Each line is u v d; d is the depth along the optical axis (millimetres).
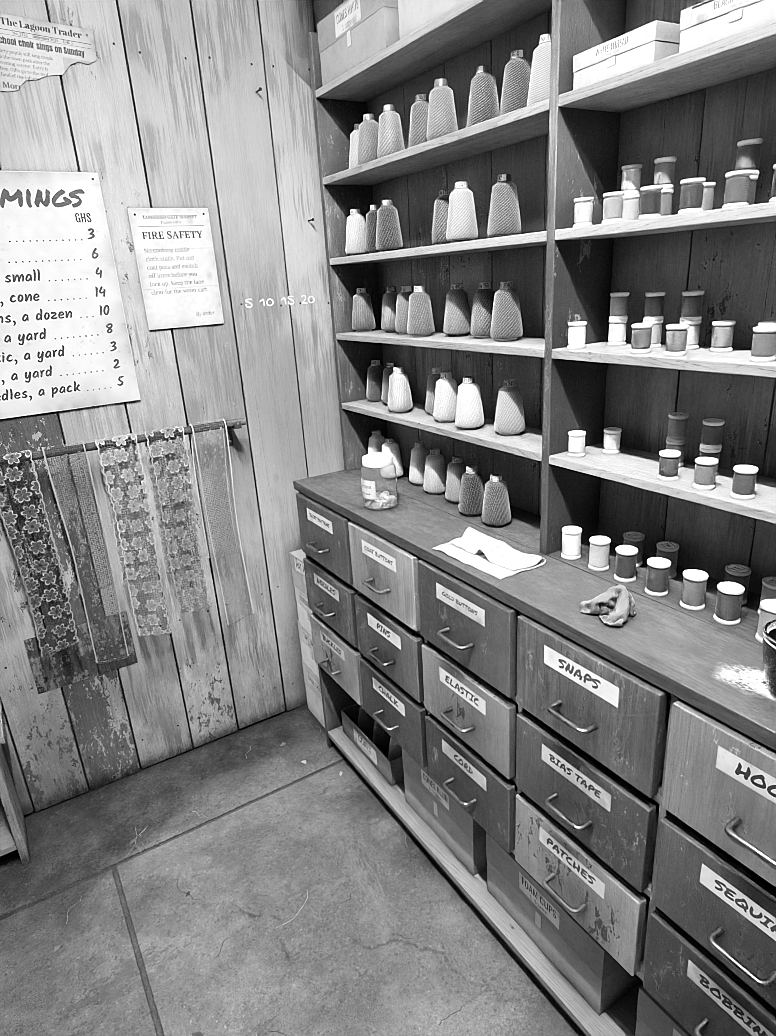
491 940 1512
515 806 1305
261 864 1750
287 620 2260
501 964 1458
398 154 1376
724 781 832
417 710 1516
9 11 1459
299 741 2211
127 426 1820
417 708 1519
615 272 1162
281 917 1600
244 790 2011
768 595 993
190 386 1880
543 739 1134
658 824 974
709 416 1073
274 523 2136
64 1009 1424
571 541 1236
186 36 1648
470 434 1399
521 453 1266
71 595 1859
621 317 1108
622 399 1211
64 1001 1440
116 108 1612
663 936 993
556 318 1127
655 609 1051
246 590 2030
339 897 1642
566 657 1034
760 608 1012
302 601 2164
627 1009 1291
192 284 1803
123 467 1772
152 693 2069
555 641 1047
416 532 1430
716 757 834
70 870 1769
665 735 943
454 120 1302
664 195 993
